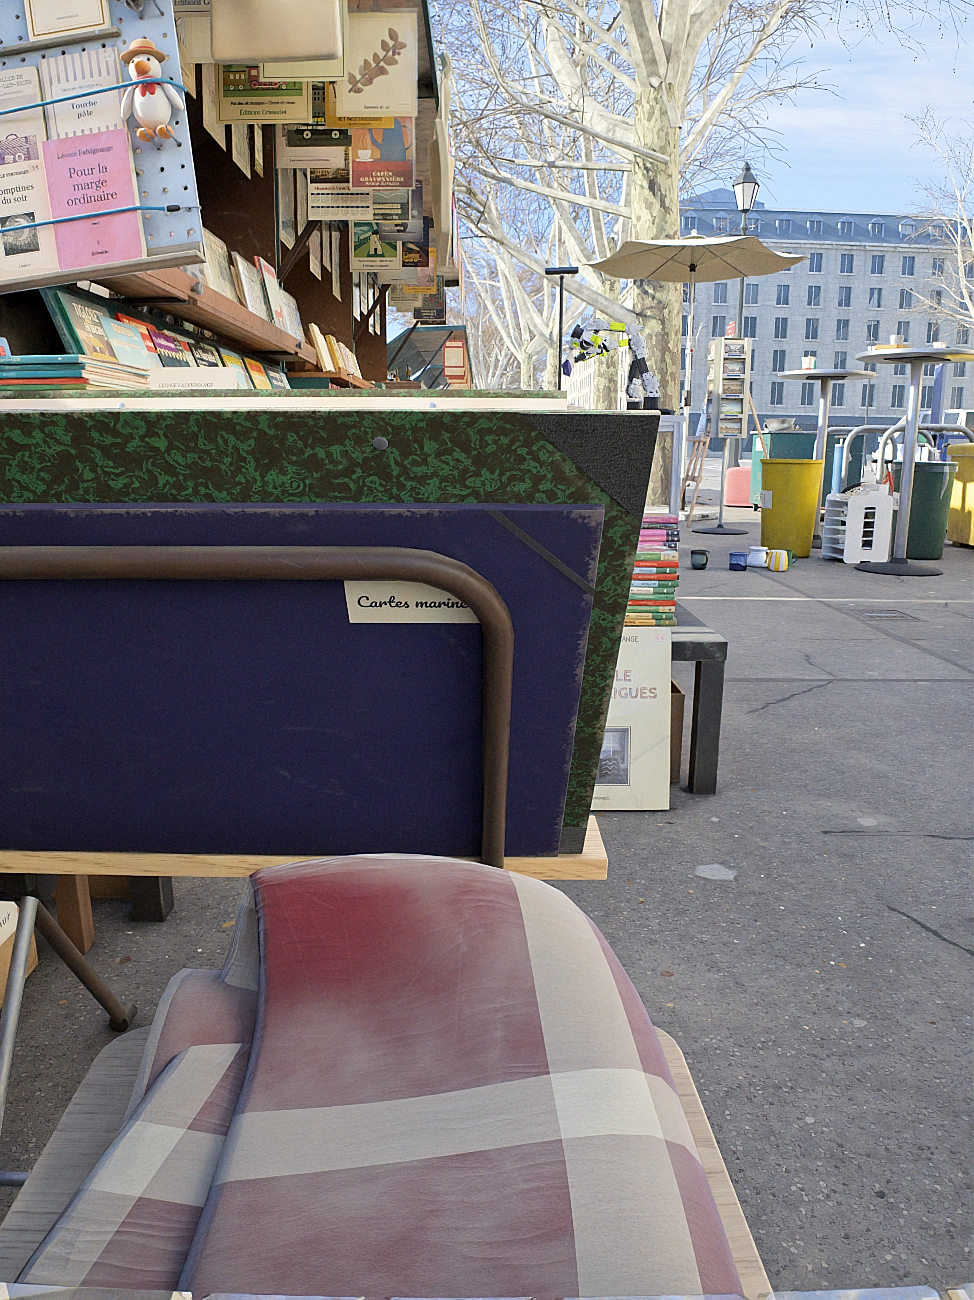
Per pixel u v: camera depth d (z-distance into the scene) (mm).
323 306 5336
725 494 9574
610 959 394
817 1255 653
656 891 1227
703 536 6303
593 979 375
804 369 5532
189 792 581
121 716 520
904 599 3685
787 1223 683
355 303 5724
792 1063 874
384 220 3566
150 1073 374
